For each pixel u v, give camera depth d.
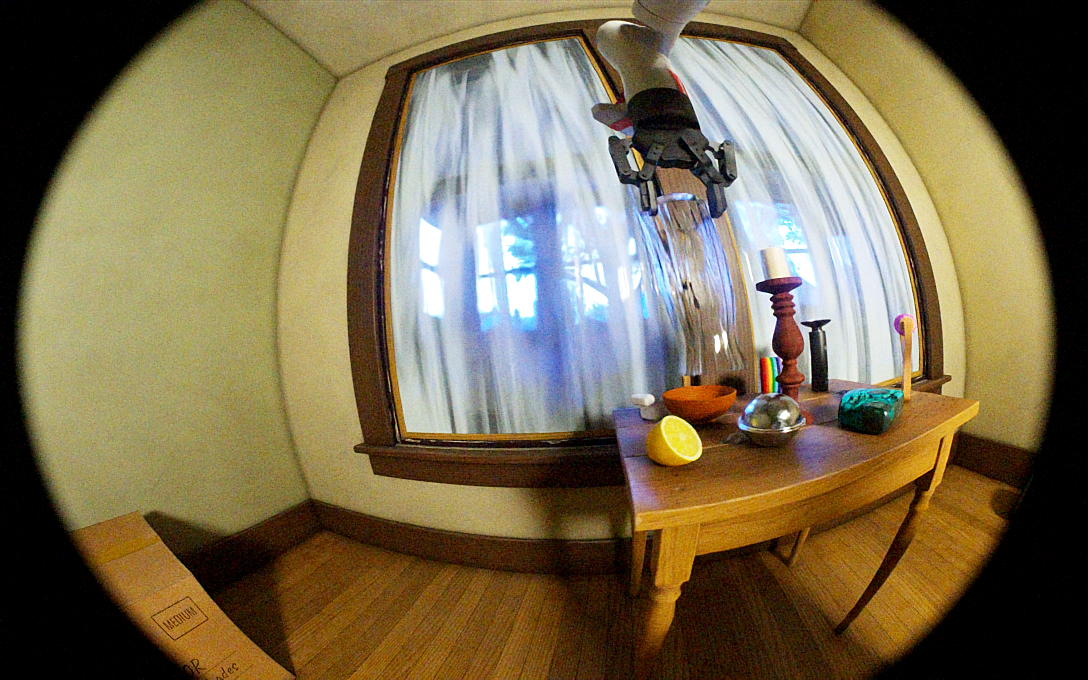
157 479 0.304
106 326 0.233
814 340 0.427
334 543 0.753
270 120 0.659
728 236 0.595
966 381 0.352
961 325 0.376
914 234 0.432
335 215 0.839
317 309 0.838
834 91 0.450
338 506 0.831
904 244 0.478
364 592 0.518
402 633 0.379
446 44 0.802
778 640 0.203
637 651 0.313
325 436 0.831
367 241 0.779
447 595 0.562
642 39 0.200
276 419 0.825
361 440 0.797
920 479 0.158
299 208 0.889
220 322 0.643
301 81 0.709
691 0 0.098
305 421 0.852
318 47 0.626
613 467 0.644
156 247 0.375
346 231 0.823
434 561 0.733
